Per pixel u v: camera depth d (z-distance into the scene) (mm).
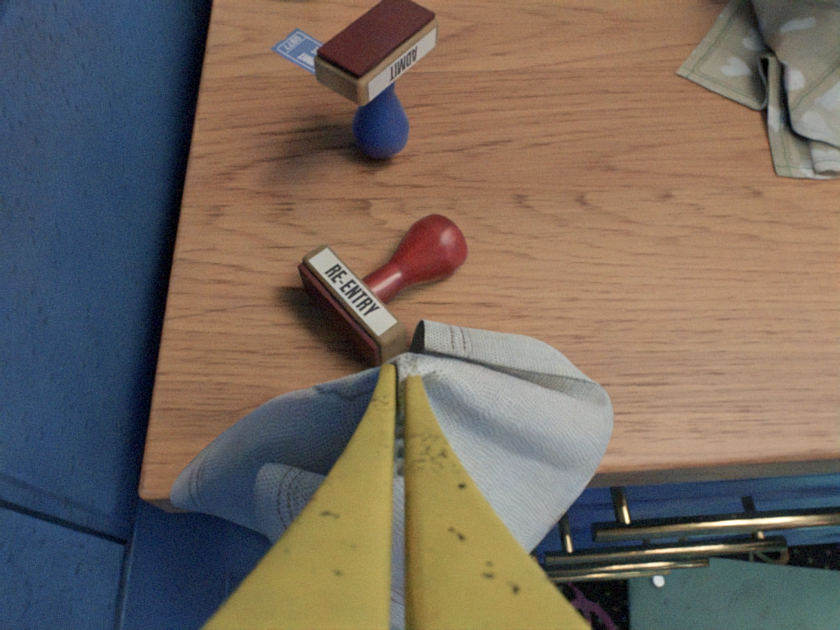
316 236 317
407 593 74
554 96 369
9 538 233
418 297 301
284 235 317
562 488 242
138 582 344
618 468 265
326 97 364
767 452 268
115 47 346
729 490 526
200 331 290
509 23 400
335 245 315
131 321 351
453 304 300
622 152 349
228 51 381
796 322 299
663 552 485
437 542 80
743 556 1107
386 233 319
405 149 346
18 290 246
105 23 334
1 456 230
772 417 276
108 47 337
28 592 243
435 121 357
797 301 305
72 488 279
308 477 175
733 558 1105
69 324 284
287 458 194
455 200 330
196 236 316
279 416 195
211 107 359
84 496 290
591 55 387
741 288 308
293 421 186
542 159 345
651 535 355
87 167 307
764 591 1068
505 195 333
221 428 268
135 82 372
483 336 269
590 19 404
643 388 281
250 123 353
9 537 233
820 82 356
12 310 241
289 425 188
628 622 1052
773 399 280
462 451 185
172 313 294
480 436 188
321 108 360
